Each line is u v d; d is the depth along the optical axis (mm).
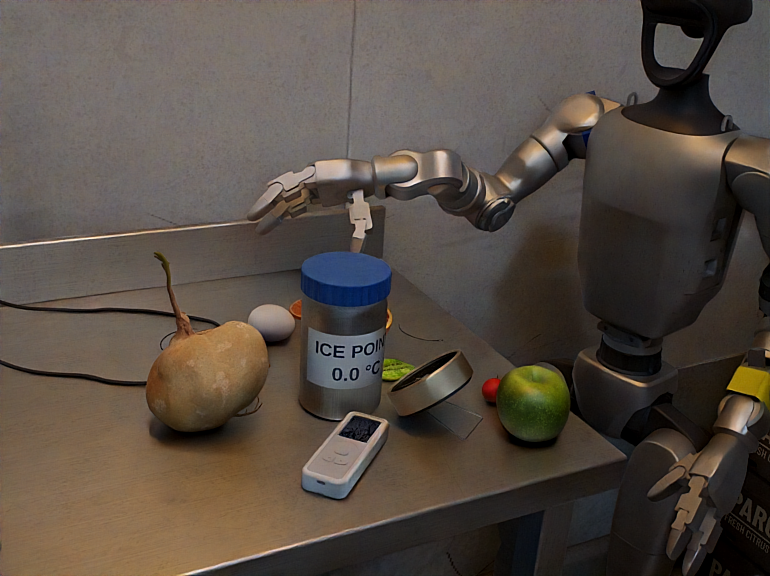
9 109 1101
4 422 892
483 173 1279
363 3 1251
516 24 1375
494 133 1437
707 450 1112
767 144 1112
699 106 1161
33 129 1122
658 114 1179
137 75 1153
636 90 1533
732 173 1118
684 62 1556
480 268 1534
